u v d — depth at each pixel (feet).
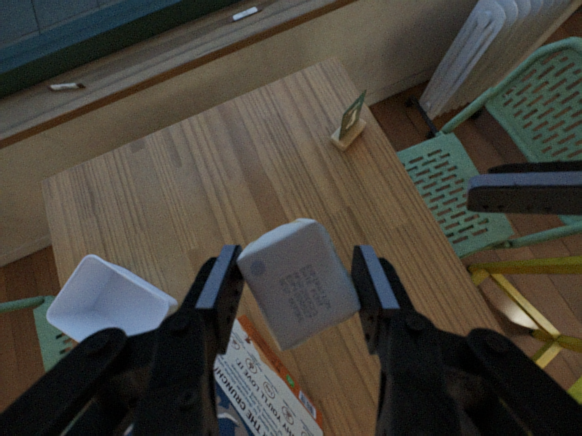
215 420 0.224
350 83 1.854
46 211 1.757
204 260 1.617
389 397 0.178
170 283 1.596
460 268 1.519
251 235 1.637
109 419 0.226
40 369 3.855
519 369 0.202
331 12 2.622
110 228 1.702
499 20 2.576
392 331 0.232
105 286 1.606
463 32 2.990
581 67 1.840
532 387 0.190
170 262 1.626
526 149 2.333
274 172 1.728
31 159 2.701
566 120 2.026
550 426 0.168
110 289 1.602
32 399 0.181
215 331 0.272
